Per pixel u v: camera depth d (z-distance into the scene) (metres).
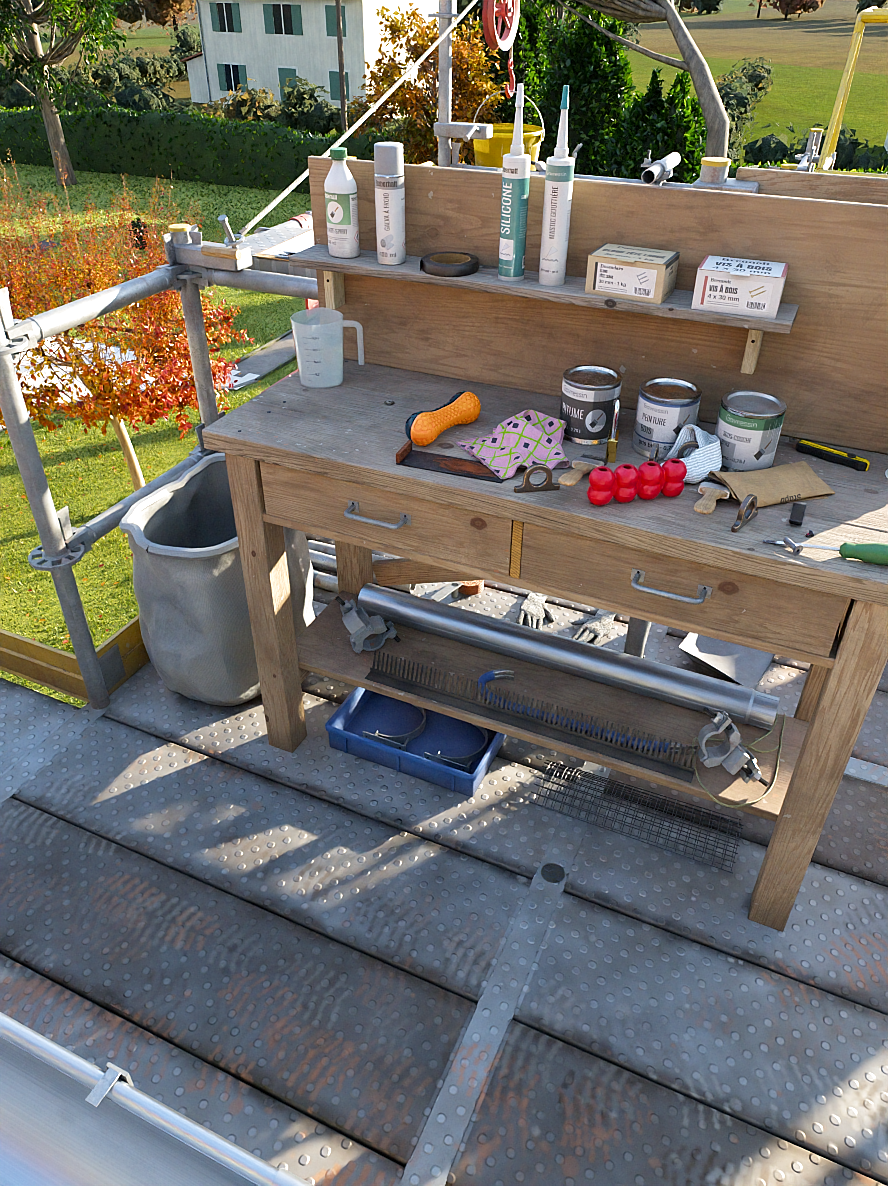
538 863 1.877
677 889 1.825
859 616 1.323
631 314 1.670
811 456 1.600
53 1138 0.857
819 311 1.528
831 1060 1.537
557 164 1.505
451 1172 1.390
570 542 1.478
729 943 1.723
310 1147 1.419
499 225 1.688
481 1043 1.559
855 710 1.411
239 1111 1.464
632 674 1.927
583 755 1.823
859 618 1.325
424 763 2.025
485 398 1.816
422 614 2.105
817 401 1.608
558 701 1.947
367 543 1.680
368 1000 1.624
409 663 1.975
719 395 1.679
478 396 1.825
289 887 1.825
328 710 2.268
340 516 1.670
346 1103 1.475
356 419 1.727
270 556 1.827
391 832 1.944
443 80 3.161
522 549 1.529
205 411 2.377
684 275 1.592
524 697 1.958
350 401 1.801
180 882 1.835
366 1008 1.611
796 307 1.521
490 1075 1.514
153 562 1.983
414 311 1.862
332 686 2.345
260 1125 1.446
